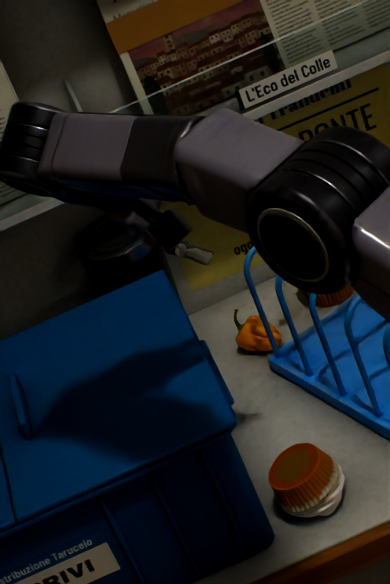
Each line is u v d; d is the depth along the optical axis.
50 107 1.041
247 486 1.266
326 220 0.823
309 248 0.841
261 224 0.860
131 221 1.127
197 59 1.479
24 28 1.467
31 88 1.499
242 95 1.451
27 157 1.038
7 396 1.373
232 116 0.911
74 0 1.466
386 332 1.270
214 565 1.297
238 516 1.277
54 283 1.613
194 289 1.660
